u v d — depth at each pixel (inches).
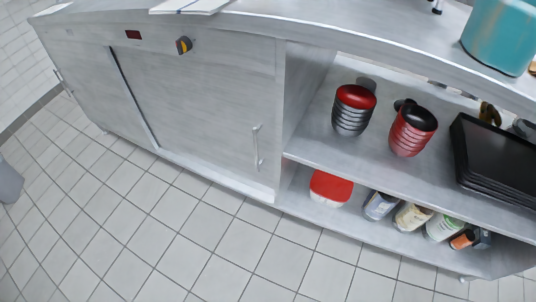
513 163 20.81
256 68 18.17
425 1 20.76
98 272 33.51
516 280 29.65
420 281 32.95
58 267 32.85
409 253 30.24
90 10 20.32
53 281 30.92
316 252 37.62
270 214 42.35
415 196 21.77
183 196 44.56
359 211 35.18
